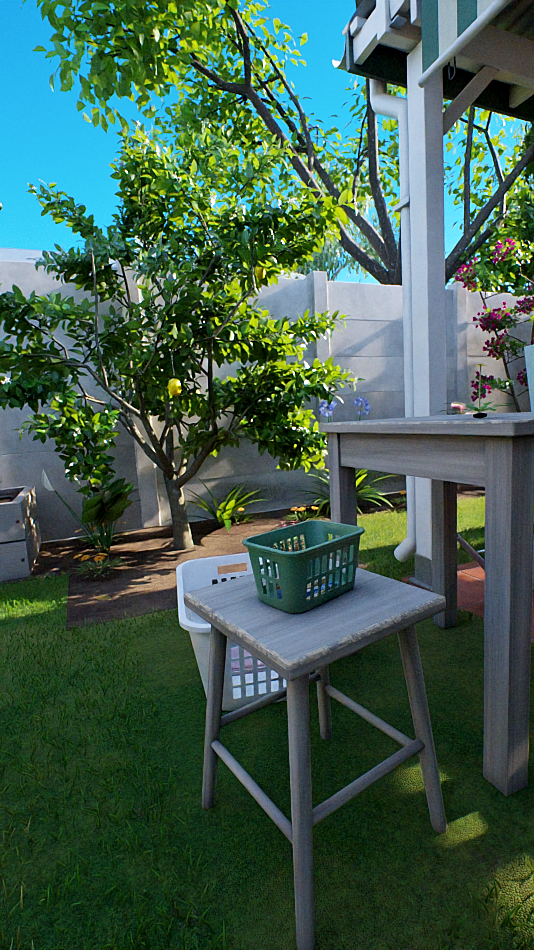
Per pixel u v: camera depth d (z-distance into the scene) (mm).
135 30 6581
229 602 809
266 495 3807
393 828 850
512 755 894
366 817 877
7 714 1261
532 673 1311
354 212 9589
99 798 940
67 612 1941
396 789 938
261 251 2144
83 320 2315
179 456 3493
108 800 952
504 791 904
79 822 902
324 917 705
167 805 920
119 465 3332
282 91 10861
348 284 3903
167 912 725
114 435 2744
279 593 804
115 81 8036
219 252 2241
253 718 1188
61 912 733
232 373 3590
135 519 3413
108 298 2917
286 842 835
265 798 748
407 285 1938
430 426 964
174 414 2414
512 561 839
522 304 4382
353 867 781
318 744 1080
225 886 761
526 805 881
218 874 782
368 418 4115
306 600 746
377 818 873
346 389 3999
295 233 2451
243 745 1091
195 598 837
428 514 1944
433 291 1826
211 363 2266
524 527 842
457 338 4362
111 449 3300
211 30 7454
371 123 8297
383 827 854
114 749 1102
